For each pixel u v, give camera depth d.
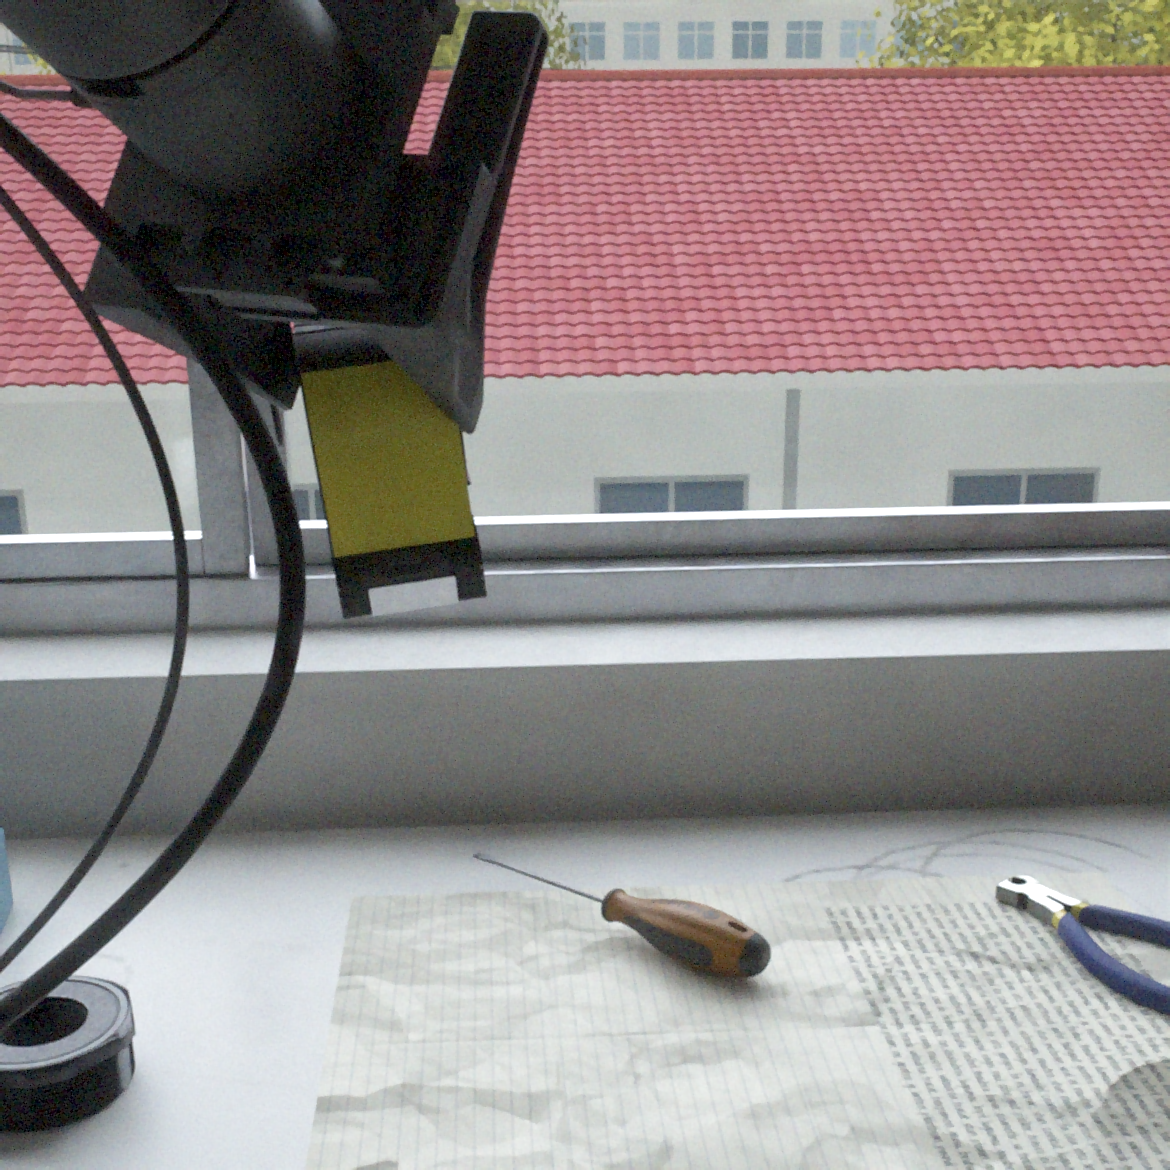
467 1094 0.652
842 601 1.008
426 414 0.437
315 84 0.347
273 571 1.000
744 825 0.916
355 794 0.935
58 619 0.984
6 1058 0.626
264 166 0.355
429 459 0.440
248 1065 0.675
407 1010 0.718
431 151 0.386
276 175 0.359
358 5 0.377
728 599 1.004
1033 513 1.032
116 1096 0.649
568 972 0.750
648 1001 0.723
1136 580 1.015
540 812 0.946
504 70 0.386
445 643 0.958
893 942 0.775
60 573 0.985
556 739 0.931
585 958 0.763
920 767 0.950
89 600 0.981
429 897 0.829
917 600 1.011
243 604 0.987
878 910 0.809
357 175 0.361
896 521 1.029
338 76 0.355
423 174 0.379
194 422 0.959
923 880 0.842
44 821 0.930
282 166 0.357
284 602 0.374
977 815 0.926
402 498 0.442
